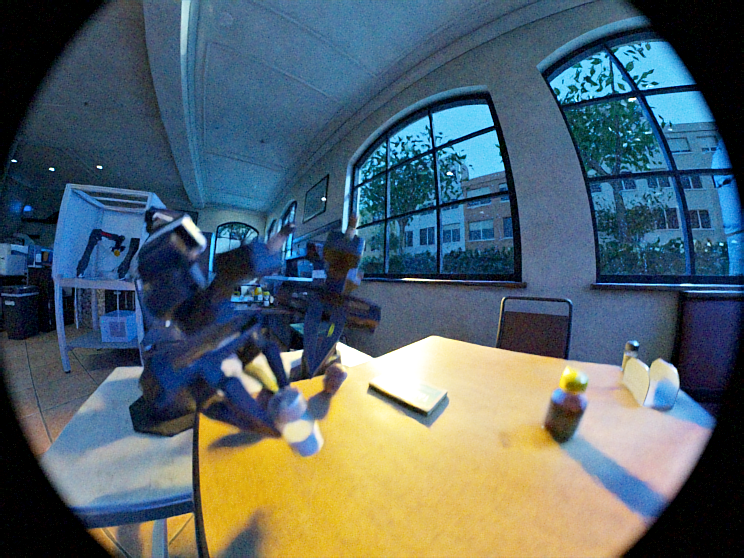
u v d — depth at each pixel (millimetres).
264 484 109
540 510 61
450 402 269
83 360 596
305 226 3108
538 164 749
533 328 659
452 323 1156
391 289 1582
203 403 99
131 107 969
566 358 513
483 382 321
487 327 980
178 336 284
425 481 127
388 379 341
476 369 384
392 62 1261
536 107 686
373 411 254
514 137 831
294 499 101
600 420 125
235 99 1540
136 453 109
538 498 73
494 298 964
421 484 124
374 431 209
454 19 720
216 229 4953
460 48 961
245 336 164
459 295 1135
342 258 224
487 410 232
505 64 752
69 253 535
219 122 1846
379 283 1693
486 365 399
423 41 984
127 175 2240
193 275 126
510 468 119
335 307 249
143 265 112
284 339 2132
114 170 1898
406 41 1017
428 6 659
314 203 2871
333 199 2429
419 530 76
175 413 214
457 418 225
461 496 102
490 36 749
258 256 118
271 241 134
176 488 99
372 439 194
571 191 630
